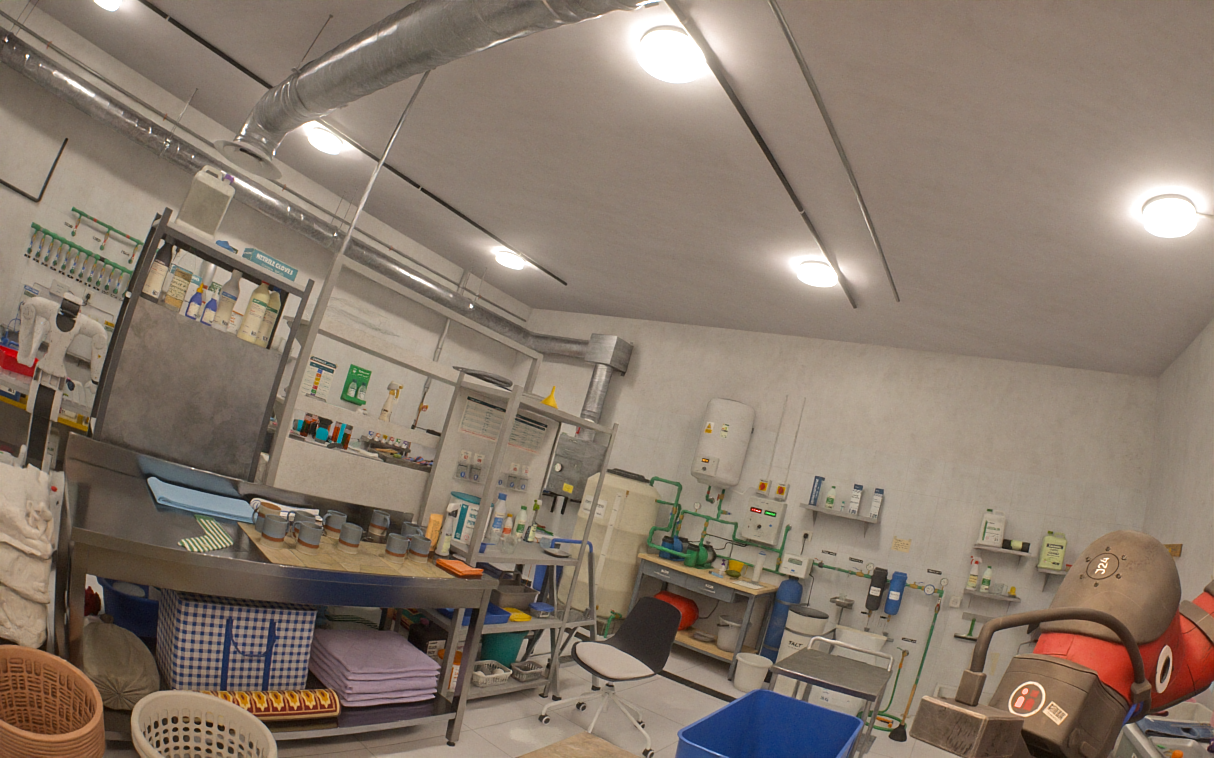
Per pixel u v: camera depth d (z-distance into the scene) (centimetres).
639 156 300.5
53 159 234.5
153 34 232.7
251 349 192.2
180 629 127.6
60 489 170.1
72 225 258.8
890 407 483.0
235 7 210.8
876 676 226.5
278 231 423.4
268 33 233.6
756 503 495.3
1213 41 115.7
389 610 245.7
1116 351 360.7
